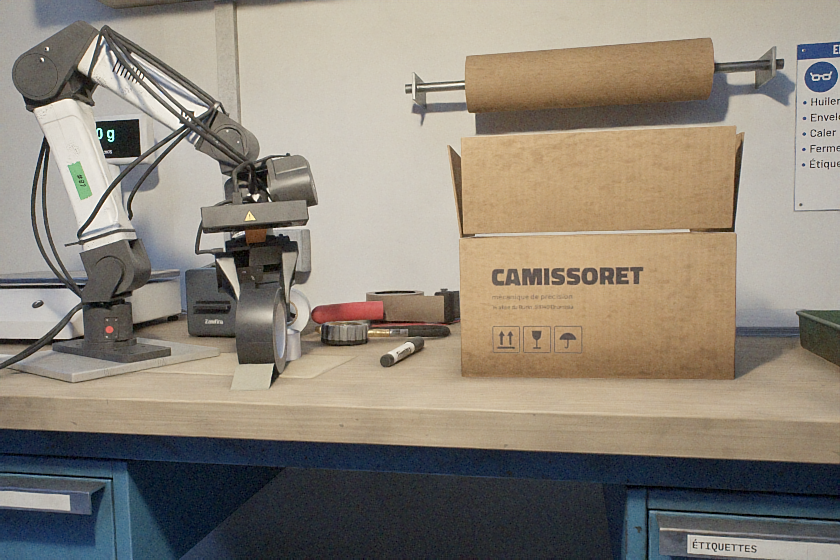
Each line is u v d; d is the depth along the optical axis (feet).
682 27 4.269
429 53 4.599
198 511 3.089
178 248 5.091
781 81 4.180
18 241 5.366
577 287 2.566
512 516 4.739
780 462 2.118
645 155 2.467
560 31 4.418
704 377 2.522
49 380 2.776
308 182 3.056
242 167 2.811
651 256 2.517
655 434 2.075
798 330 3.432
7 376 2.877
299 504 5.059
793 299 4.265
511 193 2.562
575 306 2.573
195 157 5.005
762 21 4.175
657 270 2.517
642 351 2.549
